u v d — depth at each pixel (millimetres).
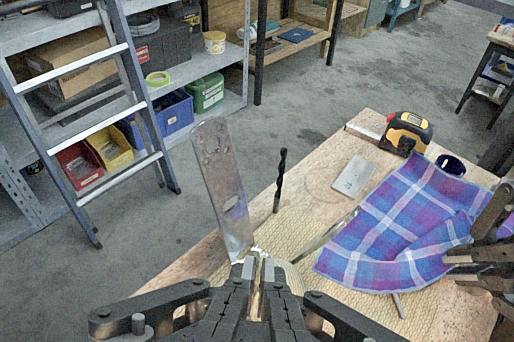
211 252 405
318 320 144
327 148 552
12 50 896
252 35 2100
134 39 1368
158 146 1337
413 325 340
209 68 1609
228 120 1910
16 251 1239
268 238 418
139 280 1197
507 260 207
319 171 513
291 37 2185
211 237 421
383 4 2845
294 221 439
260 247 409
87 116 1281
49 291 1133
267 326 121
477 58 2847
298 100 2092
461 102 2042
